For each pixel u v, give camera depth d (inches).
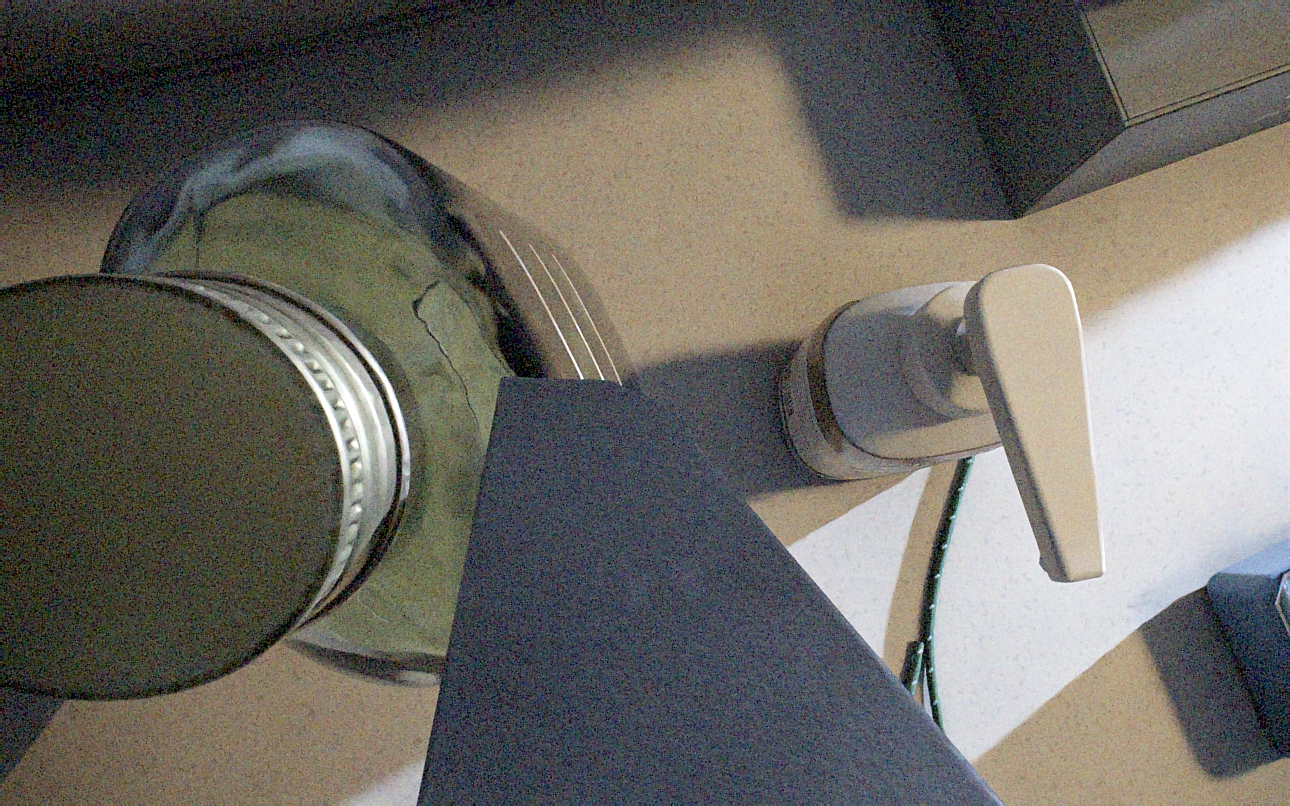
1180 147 14.58
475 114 13.93
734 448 13.95
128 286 2.62
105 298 2.62
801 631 2.73
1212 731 14.63
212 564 2.71
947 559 14.27
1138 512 14.87
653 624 2.69
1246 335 15.55
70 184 12.94
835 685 2.56
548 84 14.16
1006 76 13.92
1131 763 14.36
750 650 2.64
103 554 2.68
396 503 3.24
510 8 14.20
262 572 2.72
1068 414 8.82
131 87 13.12
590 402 3.71
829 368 11.21
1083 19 11.95
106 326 2.63
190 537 2.70
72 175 12.96
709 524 3.11
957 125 15.17
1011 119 14.20
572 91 14.21
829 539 14.02
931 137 15.07
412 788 12.70
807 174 14.66
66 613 2.68
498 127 13.96
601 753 2.29
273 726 12.52
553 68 14.20
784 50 14.84
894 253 14.73
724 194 14.40
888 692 2.56
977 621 14.23
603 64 14.33
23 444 2.63
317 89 13.60
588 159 14.12
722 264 14.26
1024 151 14.17
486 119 13.94
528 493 3.16
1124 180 15.51
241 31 12.97
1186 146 14.70
